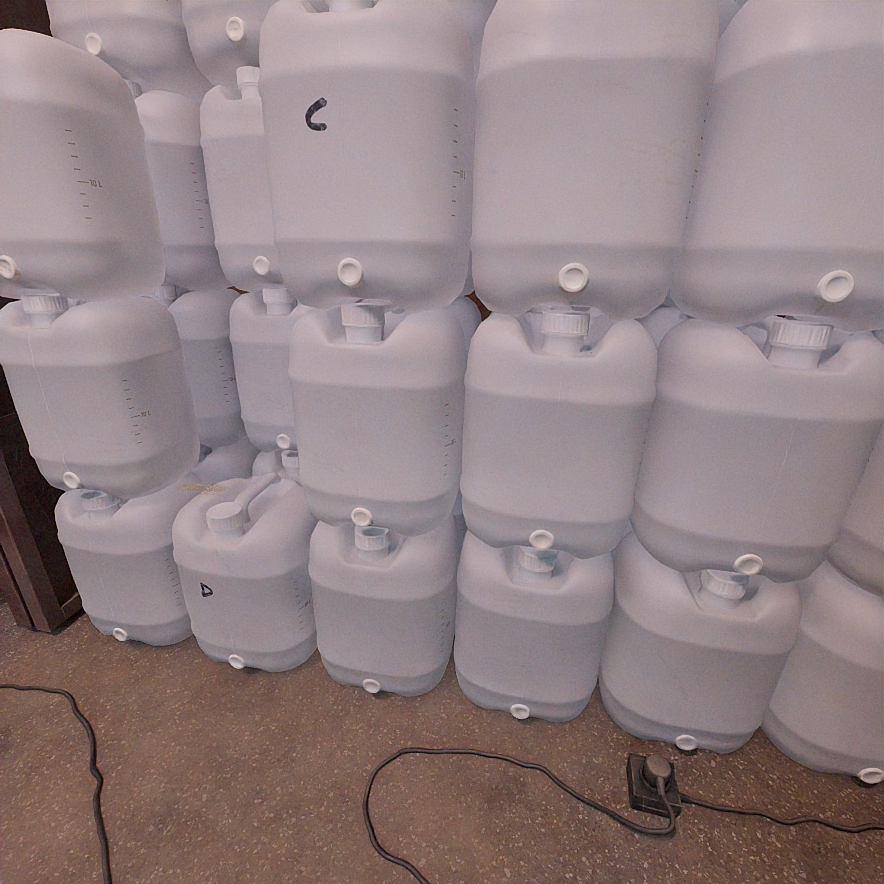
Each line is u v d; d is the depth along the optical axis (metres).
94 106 0.683
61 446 0.824
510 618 0.764
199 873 0.651
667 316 0.831
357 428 0.690
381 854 0.674
